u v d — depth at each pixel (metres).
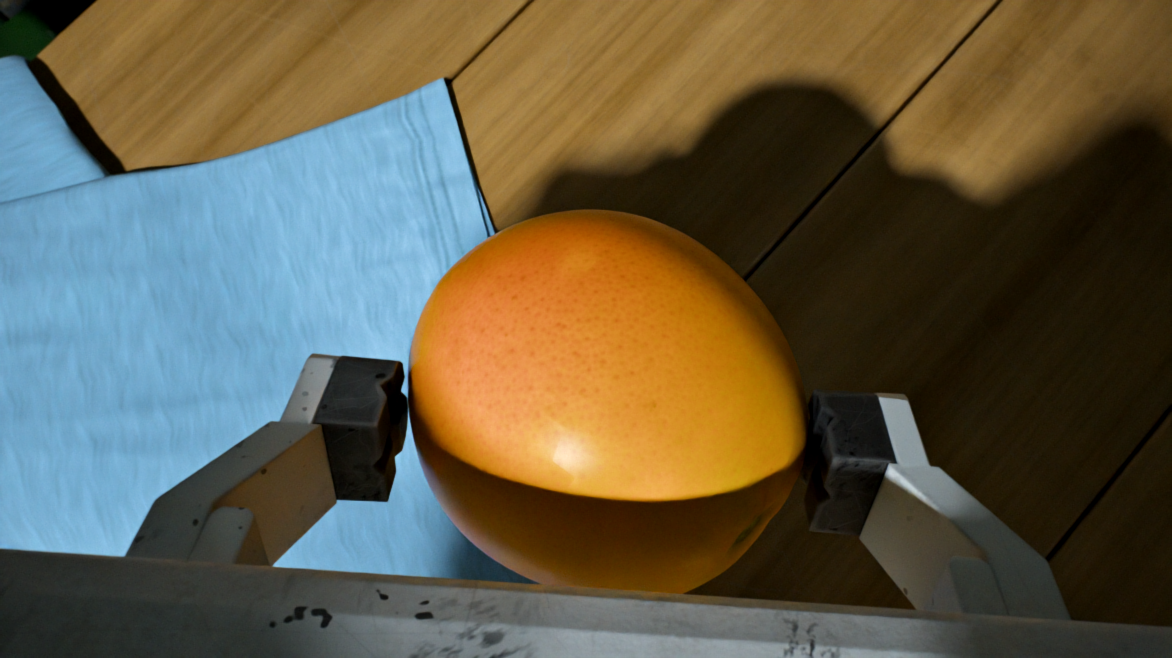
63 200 0.332
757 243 0.331
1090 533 0.301
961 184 0.330
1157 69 0.335
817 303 0.324
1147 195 0.325
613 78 0.349
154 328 0.315
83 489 0.294
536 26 0.356
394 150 0.342
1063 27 0.341
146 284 0.322
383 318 0.328
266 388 0.311
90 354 0.310
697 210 0.335
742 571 0.306
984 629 0.102
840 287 0.325
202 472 0.122
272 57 0.360
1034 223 0.326
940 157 0.333
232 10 0.366
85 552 0.293
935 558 0.128
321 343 0.324
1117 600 0.296
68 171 0.340
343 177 0.341
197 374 0.310
